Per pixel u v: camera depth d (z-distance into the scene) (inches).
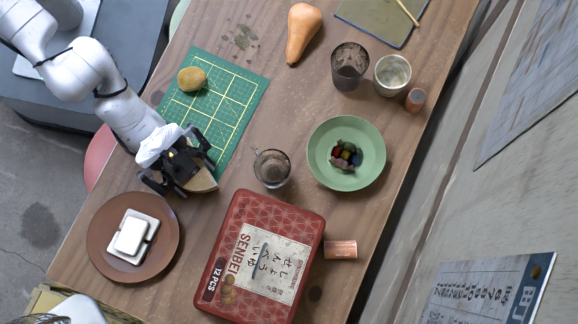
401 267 36.55
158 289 46.89
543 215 15.16
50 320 41.84
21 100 61.28
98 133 56.53
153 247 47.34
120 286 47.01
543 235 14.56
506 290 15.17
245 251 43.85
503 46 34.05
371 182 46.68
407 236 39.98
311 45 50.88
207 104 49.86
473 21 63.71
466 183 27.09
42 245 69.90
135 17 62.84
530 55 25.03
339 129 48.58
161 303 46.67
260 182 48.49
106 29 62.62
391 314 32.46
